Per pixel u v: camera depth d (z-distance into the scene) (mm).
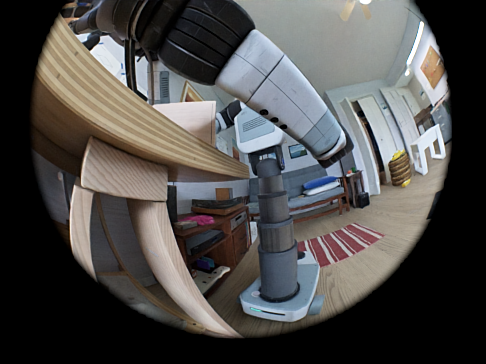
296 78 96
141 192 71
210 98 1962
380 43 947
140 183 74
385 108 1503
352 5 553
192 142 129
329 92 2270
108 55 404
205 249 424
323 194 1362
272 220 337
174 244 80
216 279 329
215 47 76
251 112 545
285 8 982
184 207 850
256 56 84
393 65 1178
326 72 1874
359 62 1522
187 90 1336
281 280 175
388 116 1411
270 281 185
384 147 1294
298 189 1997
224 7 58
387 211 392
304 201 1417
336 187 1432
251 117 537
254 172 490
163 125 93
